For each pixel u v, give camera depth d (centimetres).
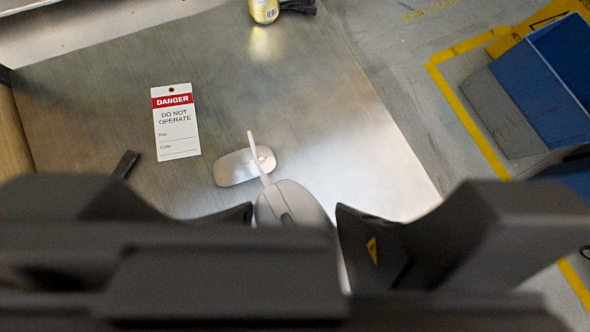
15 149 37.3
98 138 40.4
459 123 148.2
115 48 44.5
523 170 145.0
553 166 142.8
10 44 130.8
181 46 46.0
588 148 142.0
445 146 143.4
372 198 42.8
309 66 47.9
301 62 47.9
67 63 42.9
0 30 132.1
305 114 45.3
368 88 48.1
